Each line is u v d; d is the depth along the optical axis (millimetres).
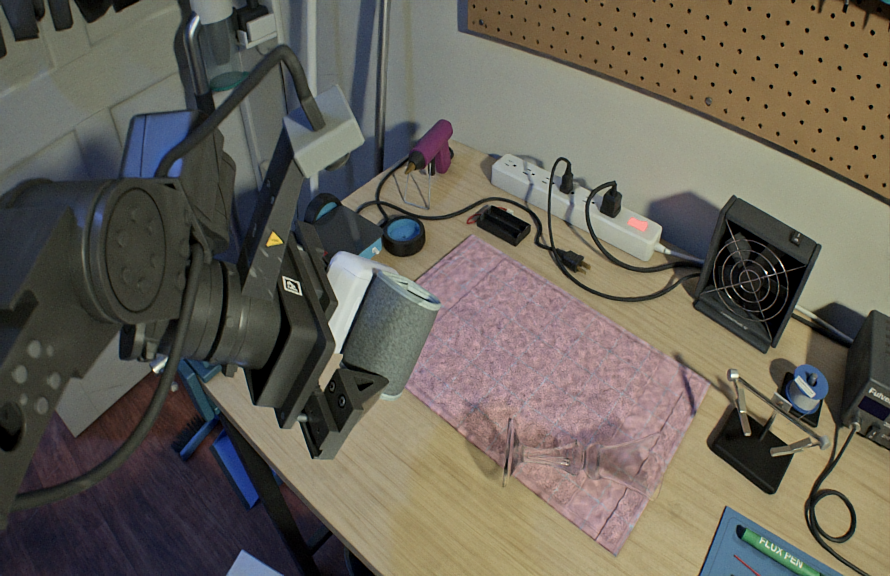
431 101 1053
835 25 517
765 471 540
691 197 787
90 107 1180
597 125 838
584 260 802
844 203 627
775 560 476
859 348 604
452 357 672
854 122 552
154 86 1327
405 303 378
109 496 1321
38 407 163
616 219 814
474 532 522
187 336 284
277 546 1268
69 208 184
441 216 866
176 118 278
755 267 651
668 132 762
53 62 1056
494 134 990
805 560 476
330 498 545
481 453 585
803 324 709
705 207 778
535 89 882
